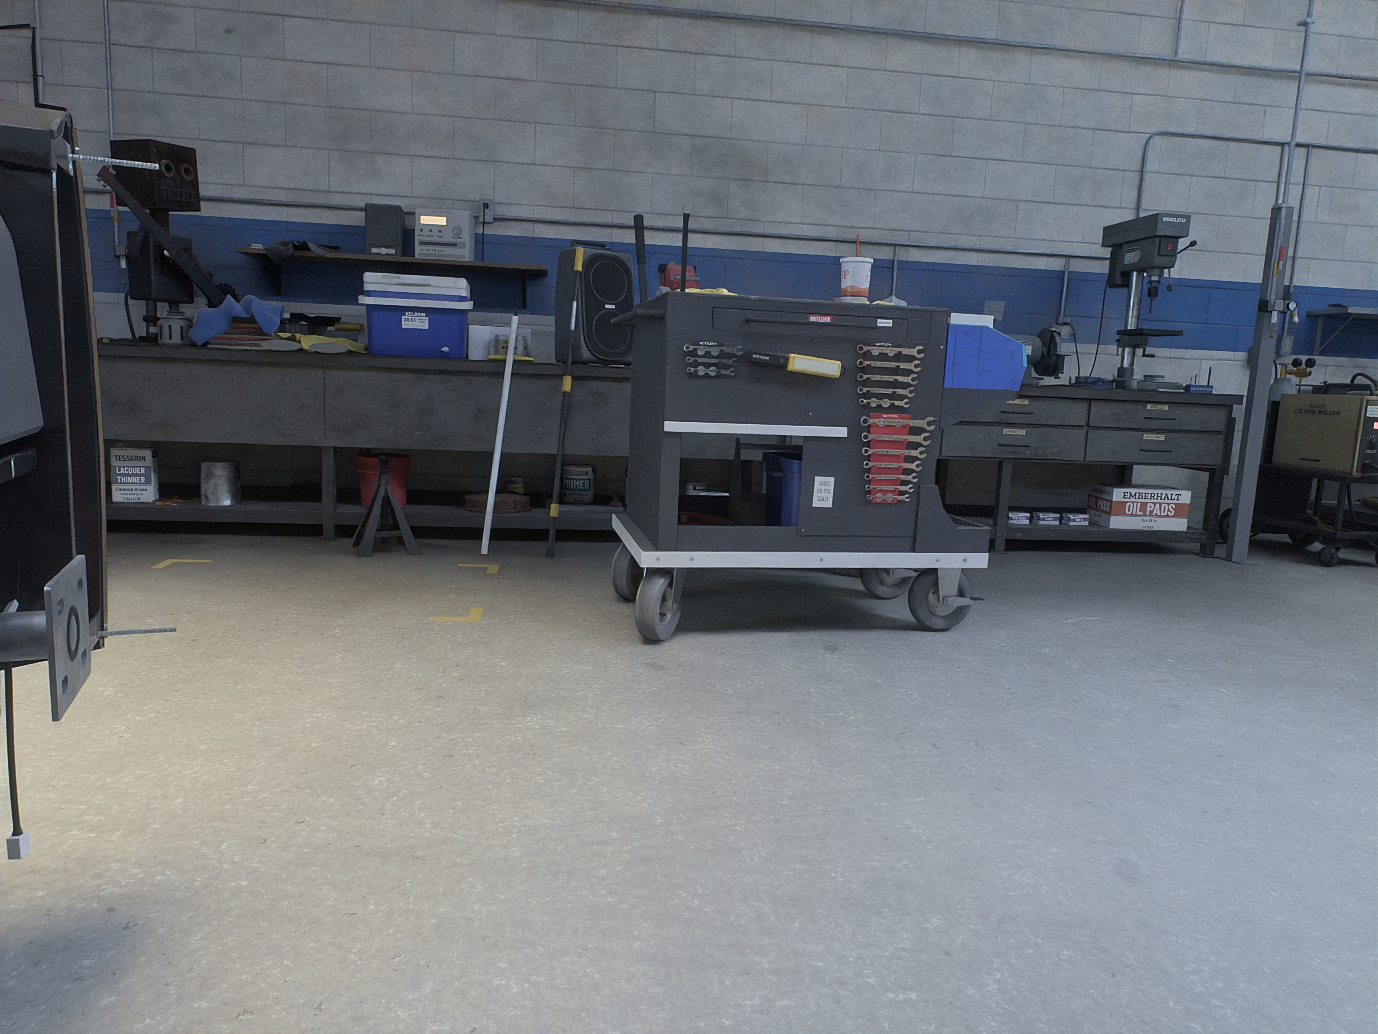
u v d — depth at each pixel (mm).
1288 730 2281
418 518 4159
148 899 1368
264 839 1551
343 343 4135
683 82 4809
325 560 3700
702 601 3310
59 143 959
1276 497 4978
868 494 2804
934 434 2816
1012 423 4448
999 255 5165
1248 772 2014
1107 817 1771
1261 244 5355
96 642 1090
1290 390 5041
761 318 2618
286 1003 1161
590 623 2958
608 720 2147
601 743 2013
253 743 1932
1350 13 5213
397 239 4523
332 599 3109
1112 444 4493
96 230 4560
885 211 5046
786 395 2705
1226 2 5112
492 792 1759
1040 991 1250
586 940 1317
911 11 4902
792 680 2489
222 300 4302
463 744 1975
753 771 1905
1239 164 5264
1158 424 4508
